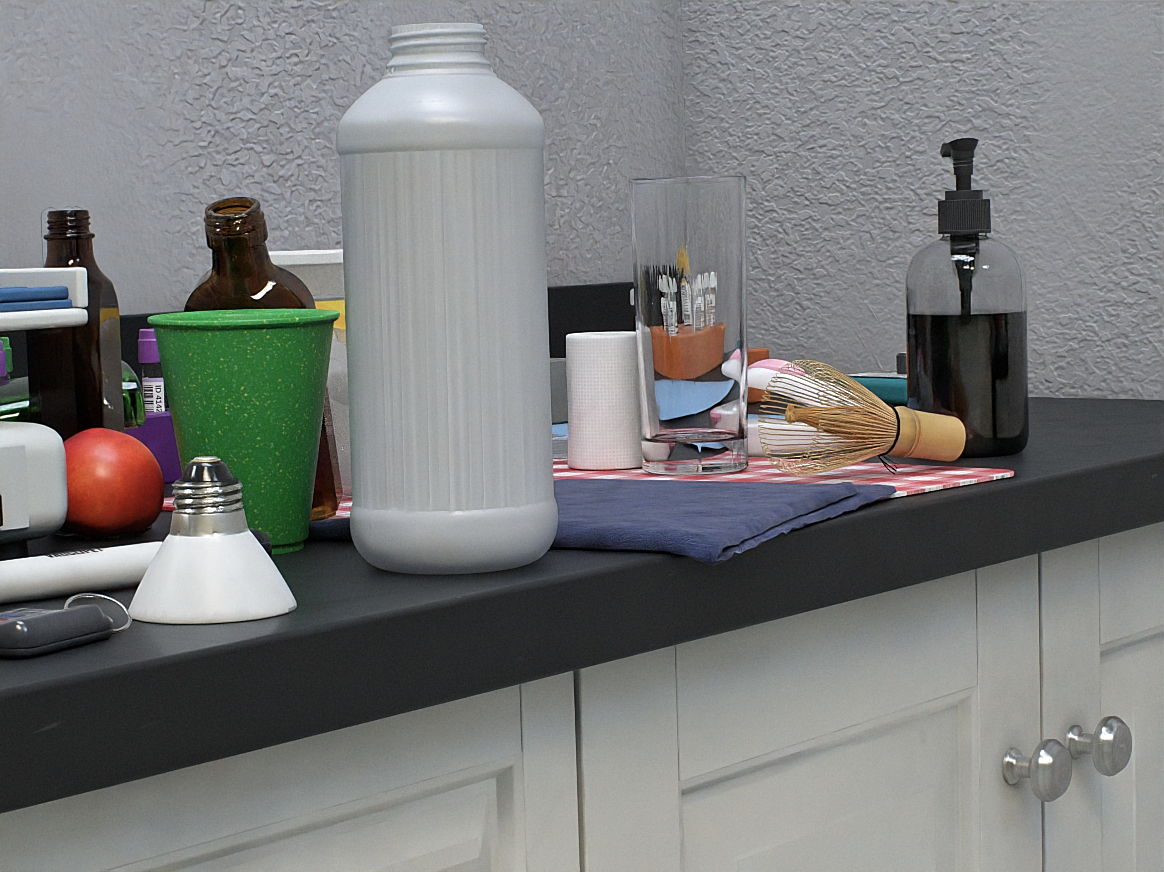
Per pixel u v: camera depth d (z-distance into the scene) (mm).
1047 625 1460
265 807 976
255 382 1123
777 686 1247
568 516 1165
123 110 1666
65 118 1628
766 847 1246
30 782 835
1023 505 1351
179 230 1707
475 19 1935
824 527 1202
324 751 1001
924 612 1354
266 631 930
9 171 1594
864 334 2057
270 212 1773
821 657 1277
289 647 927
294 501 1146
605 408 1444
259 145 1762
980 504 1316
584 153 2043
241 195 1750
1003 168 1969
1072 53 1926
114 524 1205
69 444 1213
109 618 921
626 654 1085
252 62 1755
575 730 1130
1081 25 1919
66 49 1627
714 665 1205
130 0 1667
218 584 956
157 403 1492
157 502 1220
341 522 1181
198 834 949
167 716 881
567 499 1236
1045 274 1955
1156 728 1578
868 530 1232
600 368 1443
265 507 1138
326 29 1811
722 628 1139
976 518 1313
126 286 1672
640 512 1173
